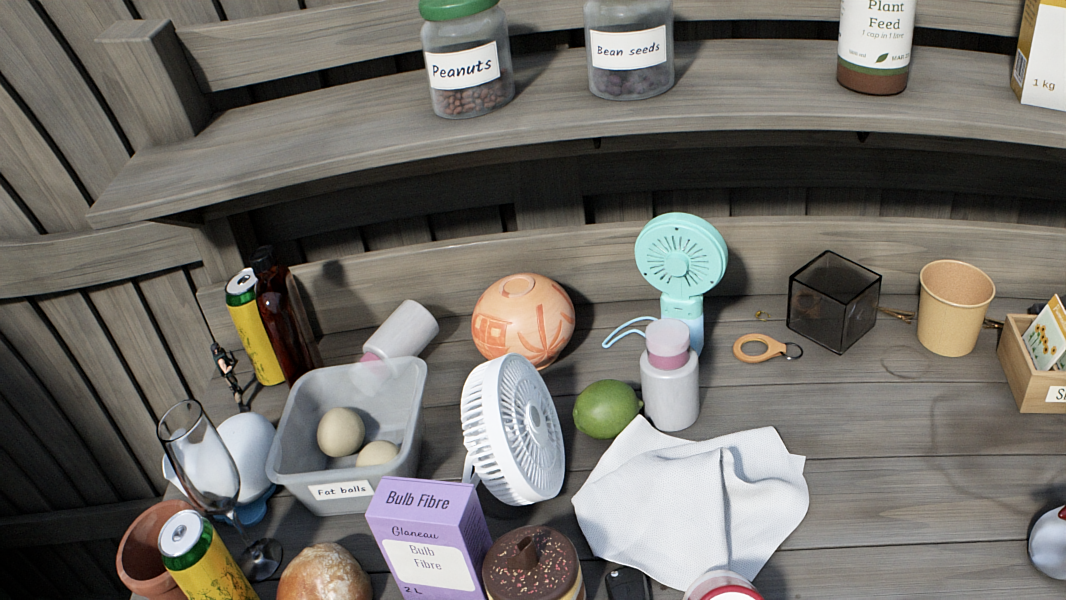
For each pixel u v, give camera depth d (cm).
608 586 82.1
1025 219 112.1
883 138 88.6
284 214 98.4
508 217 108.4
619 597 81.2
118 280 103.4
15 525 141.0
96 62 80.0
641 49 70.3
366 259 96.4
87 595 166.5
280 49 76.8
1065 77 74.3
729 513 88.0
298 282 97.2
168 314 111.0
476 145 73.5
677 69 79.7
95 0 75.2
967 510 88.7
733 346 101.4
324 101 80.9
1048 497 89.8
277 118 79.5
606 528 86.3
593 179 101.5
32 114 84.1
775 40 84.9
